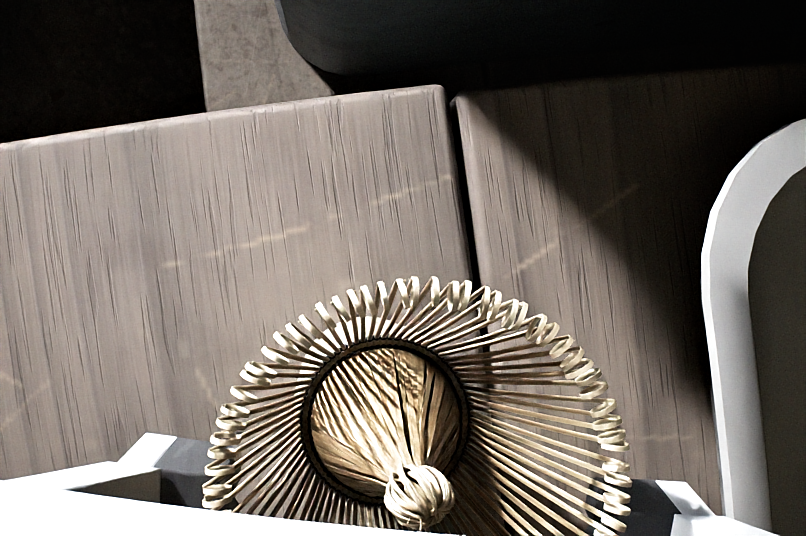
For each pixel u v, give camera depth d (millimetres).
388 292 215
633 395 221
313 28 333
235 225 211
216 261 210
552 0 306
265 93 425
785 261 222
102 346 207
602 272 220
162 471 115
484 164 217
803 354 222
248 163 211
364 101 214
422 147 215
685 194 223
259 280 211
